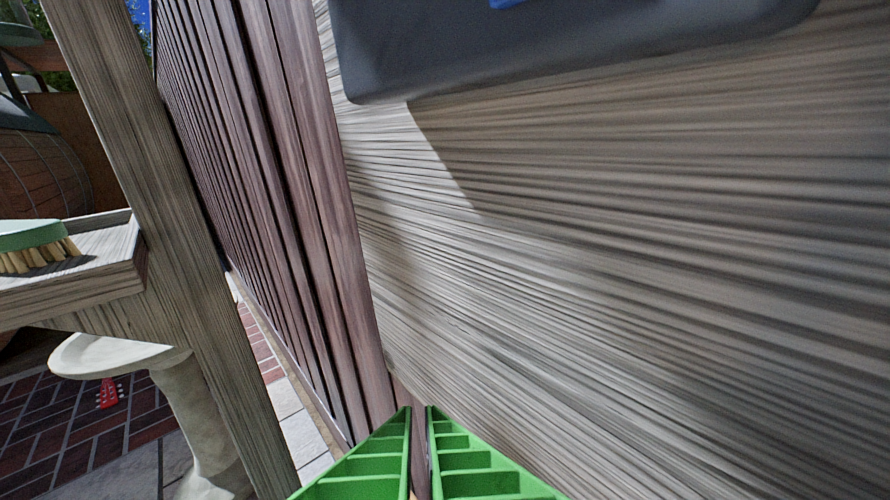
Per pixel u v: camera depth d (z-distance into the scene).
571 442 0.139
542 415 0.149
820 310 0.070
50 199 2.438
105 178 4.202
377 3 0.106
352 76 0.131
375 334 0.601
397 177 0.183
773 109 0.066
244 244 1.772
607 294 0.106
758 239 0.074
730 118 0.071
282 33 0.537
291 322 1.337
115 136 0.409
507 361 0.156
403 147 0.170
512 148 0.118
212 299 0.509
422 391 0.245
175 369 1.017
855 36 0.056
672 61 0.076
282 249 1.023
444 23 0.087
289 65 0.554
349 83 0.135
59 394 1.765
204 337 0.514
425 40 0.094
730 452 0.092
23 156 2.305
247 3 0.612
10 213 2.001
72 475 1.312
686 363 0.094
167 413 1.567
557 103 0.100
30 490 1.269
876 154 0.058
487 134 0.125
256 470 0.610
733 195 0.075
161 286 0.486
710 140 0.075
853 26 0.056
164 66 2.303
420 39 0.096
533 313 0.134
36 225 0.394
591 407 0.125
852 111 0.059
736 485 0.093
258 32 0.613
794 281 0.071
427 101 0.145
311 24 0.430
